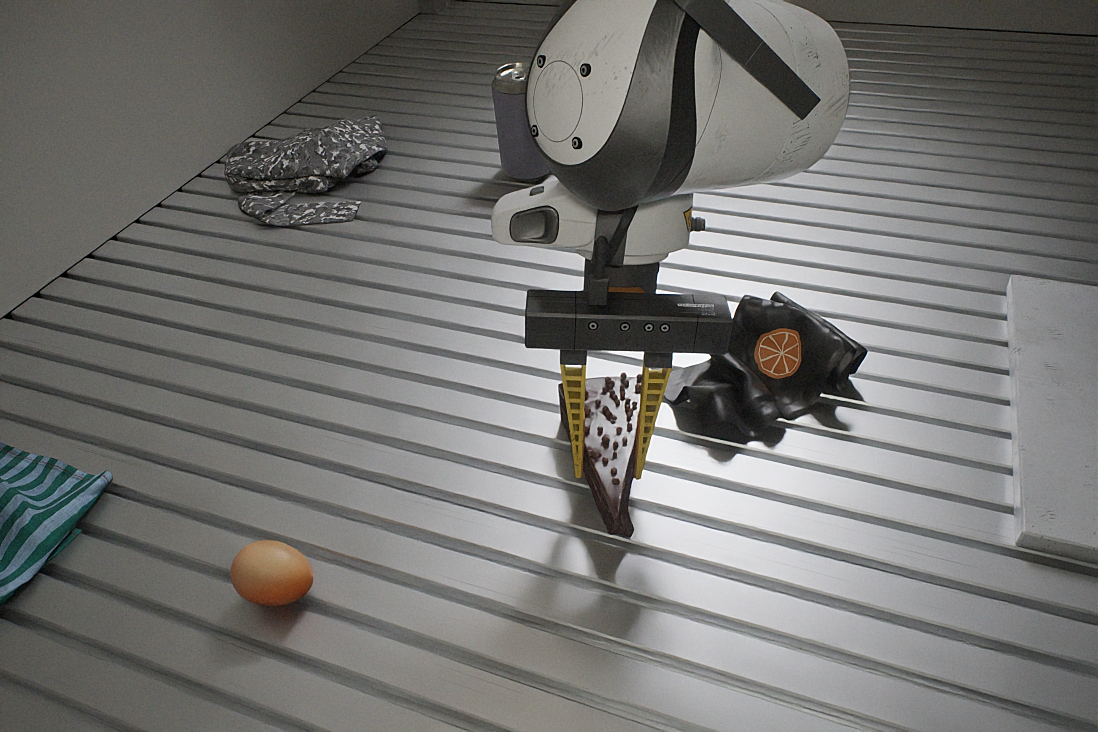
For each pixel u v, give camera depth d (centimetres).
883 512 59.6
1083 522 55.7
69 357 80.3
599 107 35.2
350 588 57.9
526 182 99.9
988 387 68.3
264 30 113.8
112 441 71.0
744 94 37.3
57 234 90.2
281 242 93.4
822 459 63.7
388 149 109.2
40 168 86.9
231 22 107.9
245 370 77.4
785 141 40.7
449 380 73.7
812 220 89.1
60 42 86.2
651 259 52.1
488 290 83.6
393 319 81.1
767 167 41.9
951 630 52.7
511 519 63.0
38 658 55.5
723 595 55.4
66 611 58.1
